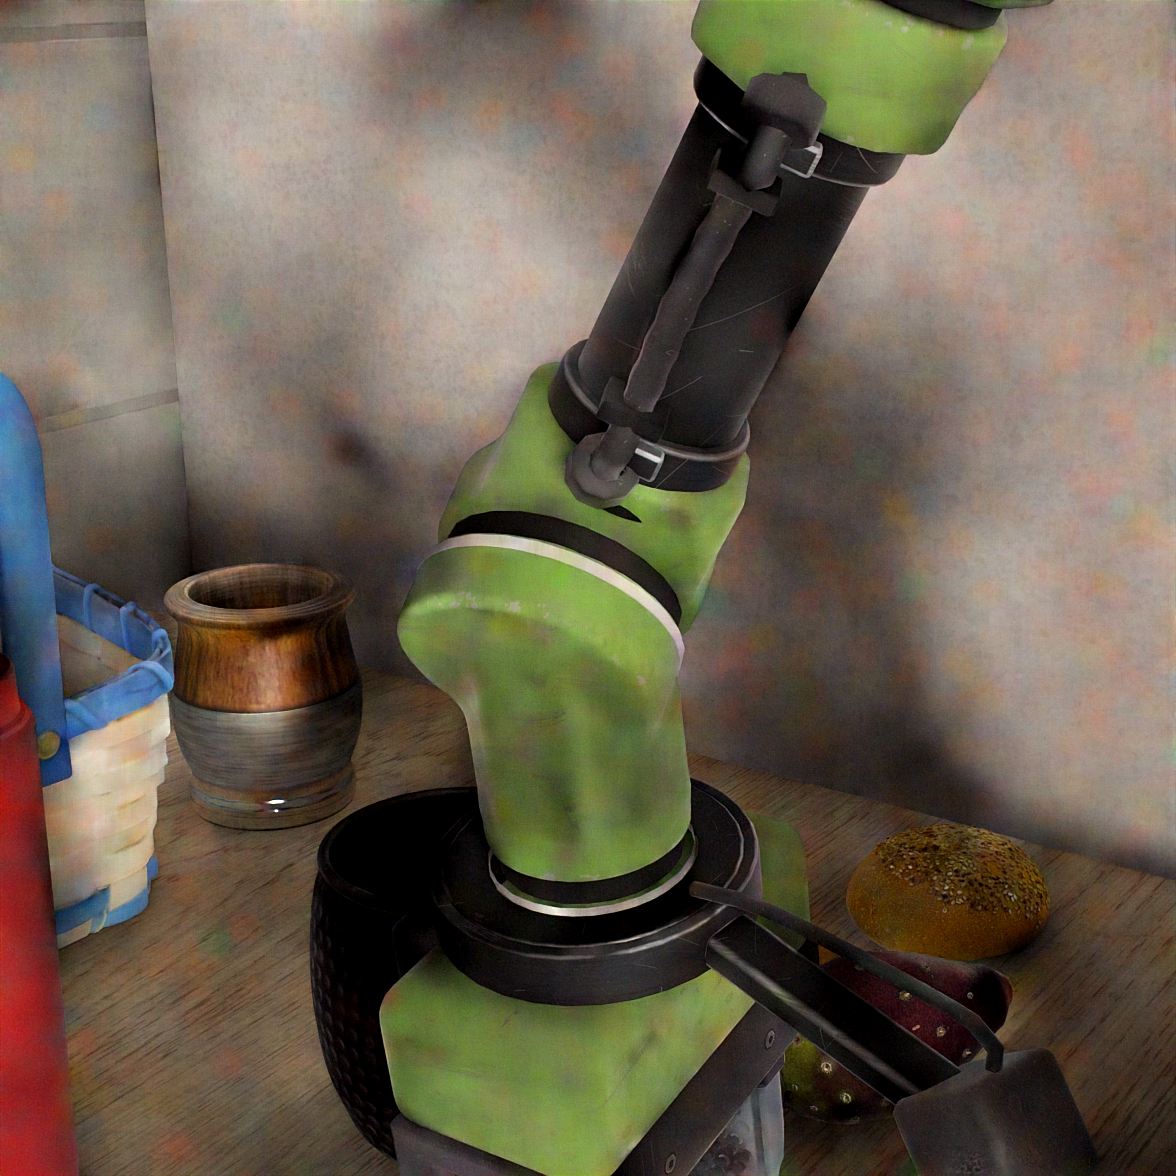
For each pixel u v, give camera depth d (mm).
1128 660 838
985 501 858
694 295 324
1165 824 848
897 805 927
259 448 1118
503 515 370
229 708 825
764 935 390
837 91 303
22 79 1023
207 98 1069
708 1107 421
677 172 330
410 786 891
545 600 355
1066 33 783
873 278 861
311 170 1038
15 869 552
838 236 332
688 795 402
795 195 320
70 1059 677
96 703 692
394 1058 402
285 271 1069
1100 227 796
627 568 366
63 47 1040
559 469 351
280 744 830
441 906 403
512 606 355
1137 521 819
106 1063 674
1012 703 876
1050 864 810
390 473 1063
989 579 866
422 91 981
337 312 1055
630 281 340
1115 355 806
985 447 851
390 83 992
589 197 938
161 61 1082
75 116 1053
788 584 930
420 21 970
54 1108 582
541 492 360
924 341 855
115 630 759
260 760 831
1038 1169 348
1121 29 770
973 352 842
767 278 329
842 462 895
